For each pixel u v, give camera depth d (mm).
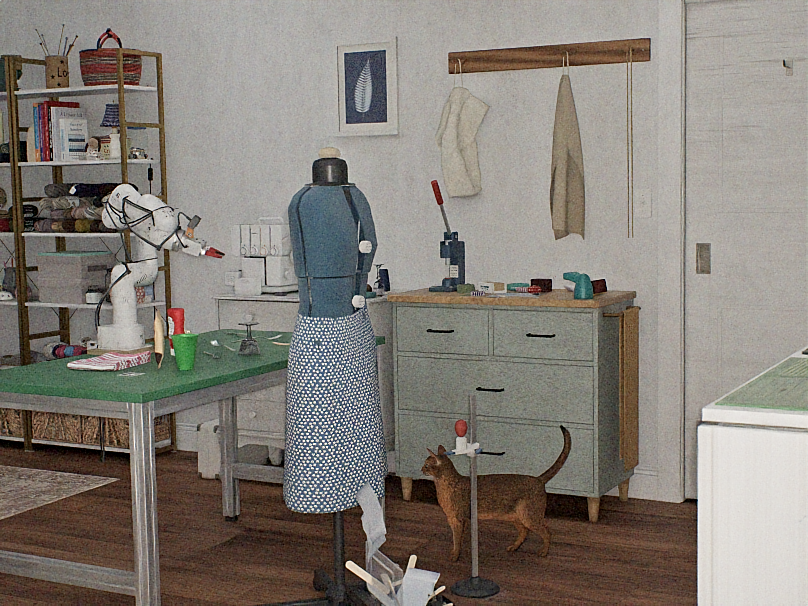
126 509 5194
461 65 5396
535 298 4881
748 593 2162
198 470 5712
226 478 4969
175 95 6154
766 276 4915
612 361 4924
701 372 5072
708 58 4941
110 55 5938
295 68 5814
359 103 5656
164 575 4308
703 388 5075
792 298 4876
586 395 4813
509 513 4419
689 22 4963
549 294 5036
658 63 5012
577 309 4798
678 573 4223
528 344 4907
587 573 4239
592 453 4824
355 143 5701
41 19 6512
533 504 4406
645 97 5049
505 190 5375
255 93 5932
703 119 4973
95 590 4165
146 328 6379
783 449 2110
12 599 4094
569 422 4865
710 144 4969
